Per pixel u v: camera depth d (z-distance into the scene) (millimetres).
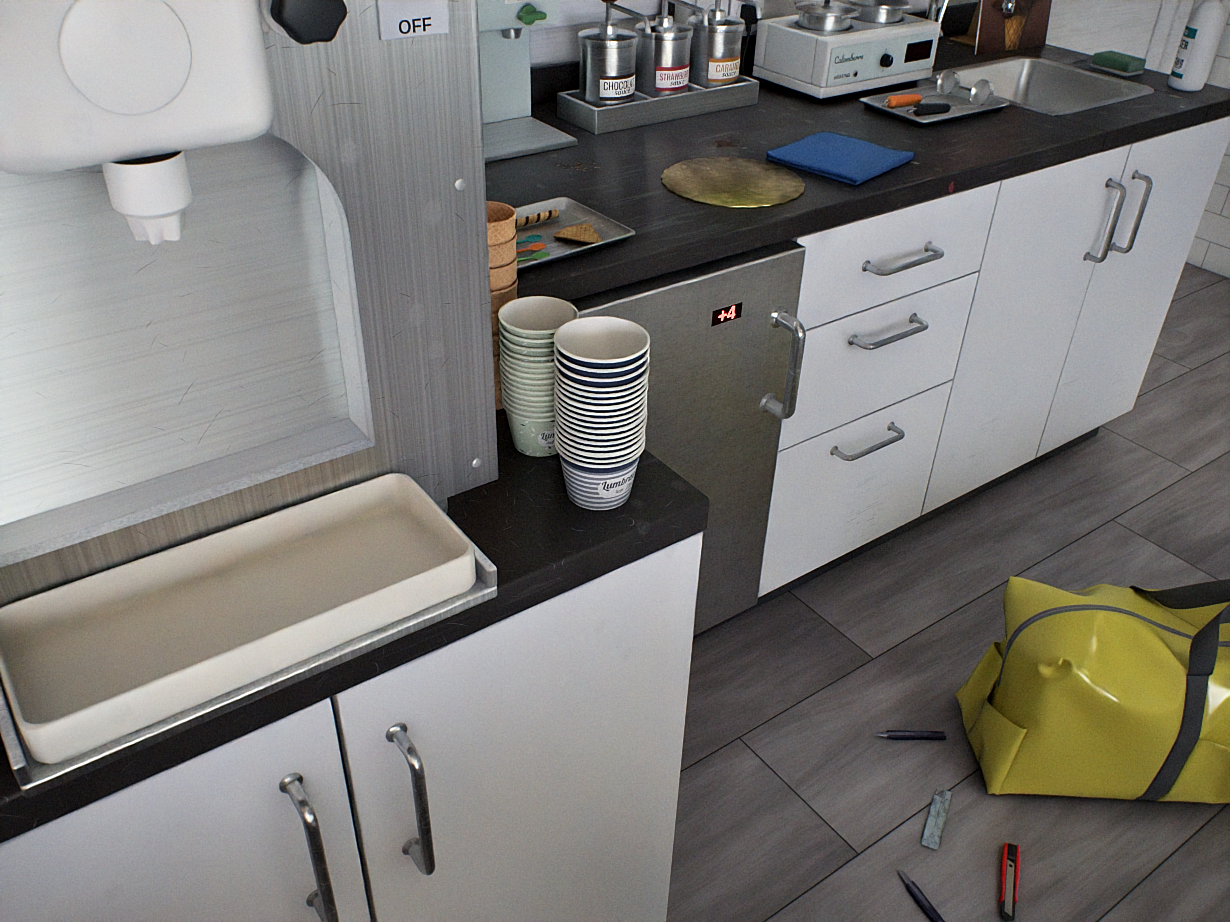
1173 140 2224
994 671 1925
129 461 768
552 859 1170
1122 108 2186
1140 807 1852
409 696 902
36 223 656
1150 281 2479
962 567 2383
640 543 983
